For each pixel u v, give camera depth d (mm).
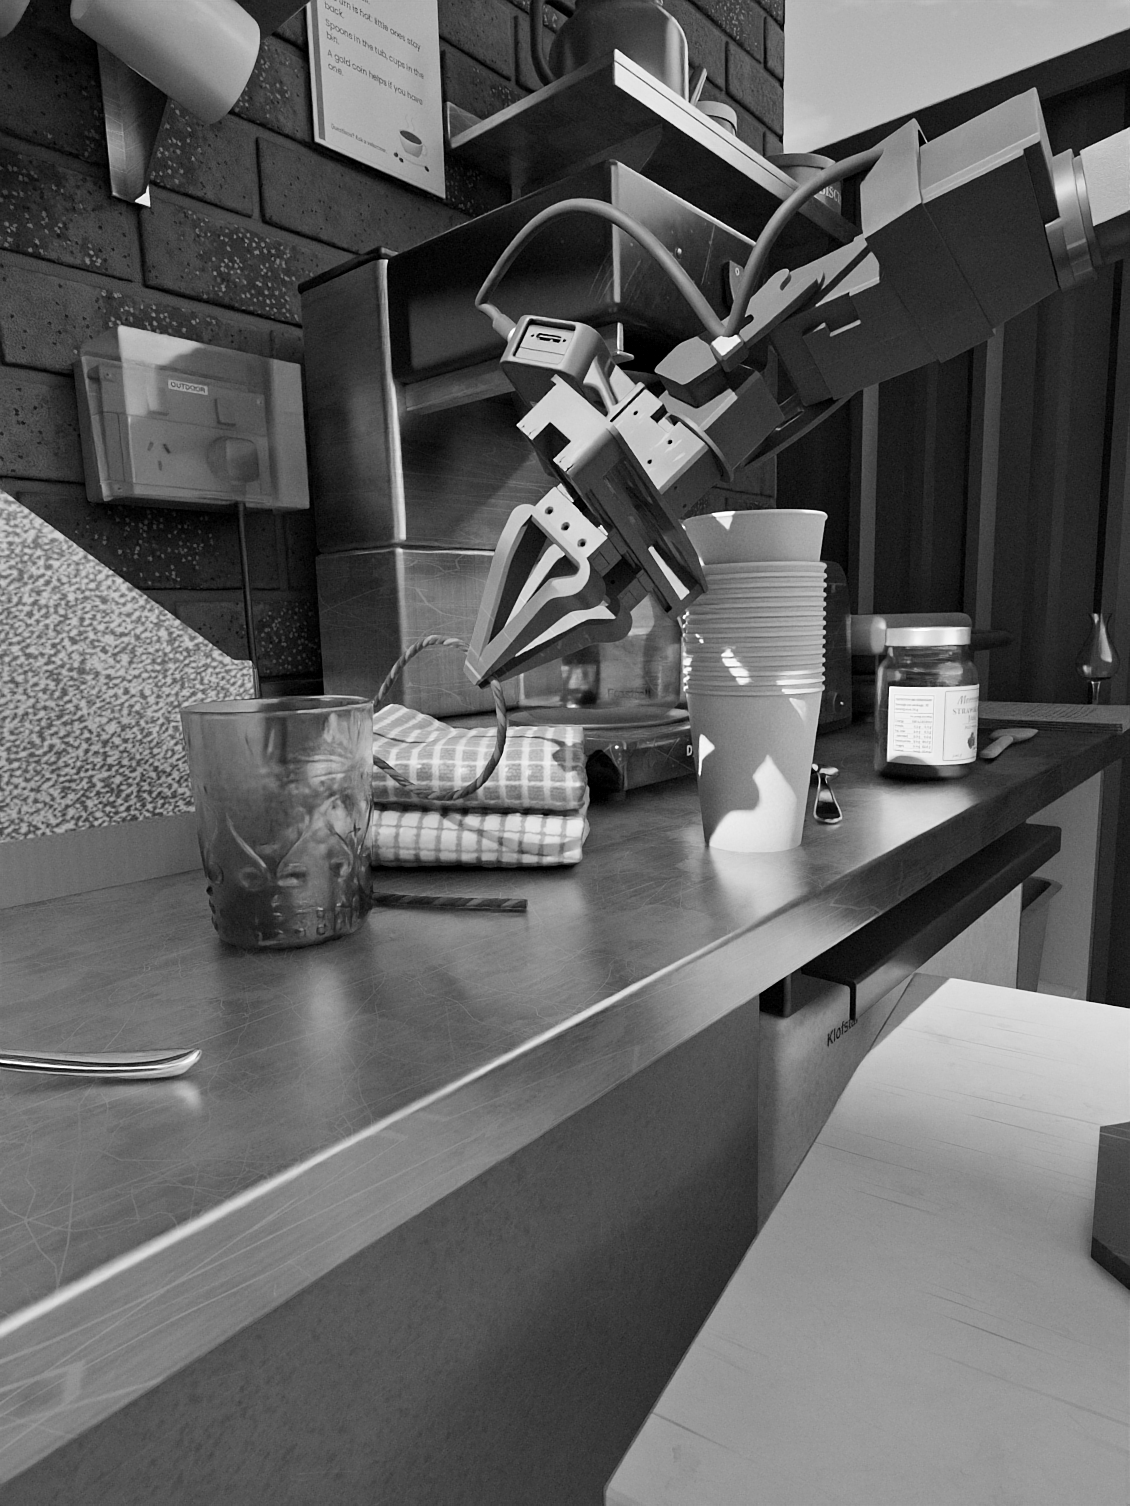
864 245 368
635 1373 421
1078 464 1308
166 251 786
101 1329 189
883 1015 639
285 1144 232
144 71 612
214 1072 271
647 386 684
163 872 490
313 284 789
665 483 390
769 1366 293
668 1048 346
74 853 459
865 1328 307
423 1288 313
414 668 784
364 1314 294
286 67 857
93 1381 188
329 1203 231
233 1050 285
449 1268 322
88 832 462
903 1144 413
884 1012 640
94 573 453
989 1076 471
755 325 376
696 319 656
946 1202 372
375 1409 301
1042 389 1324
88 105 731
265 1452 270
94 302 747
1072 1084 461
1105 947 1363
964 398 1396
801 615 481
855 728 1048
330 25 878
